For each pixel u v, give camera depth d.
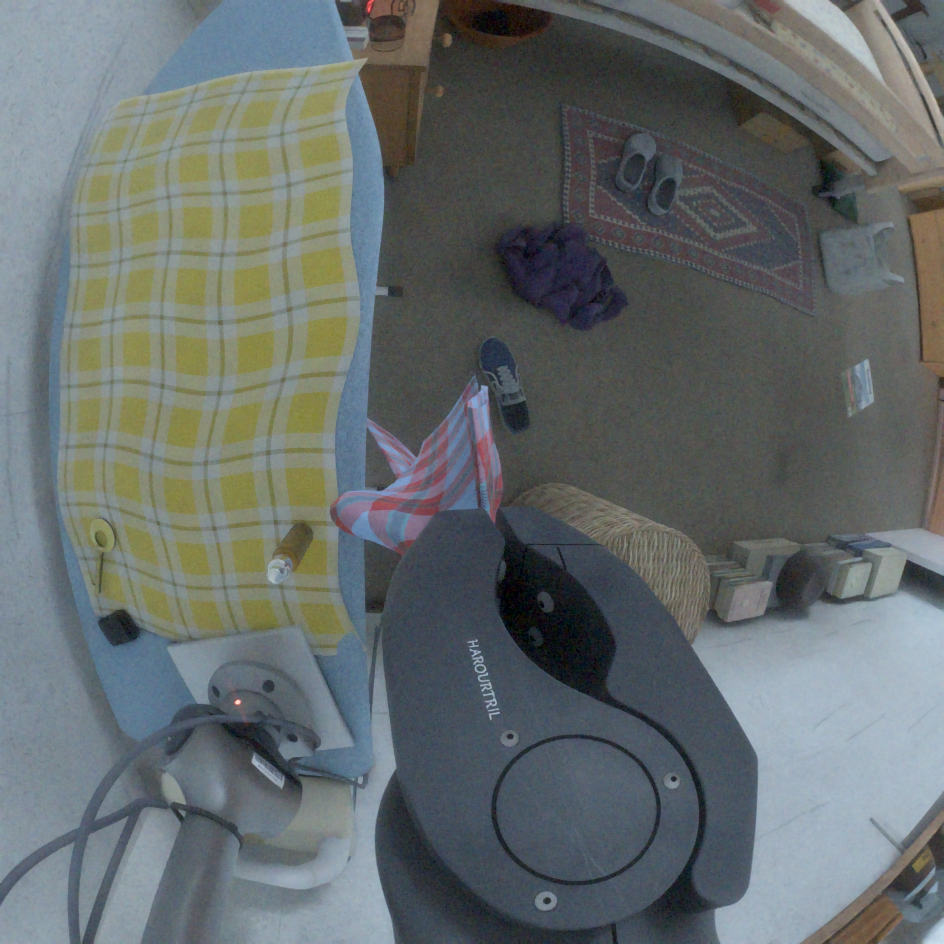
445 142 1.019
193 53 0.220
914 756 0.445
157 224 0.267
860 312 1.324
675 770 0.056
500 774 0.057
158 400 0.301
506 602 0.134
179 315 0.290
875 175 0.820
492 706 0.069
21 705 0.234
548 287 1.091
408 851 0.053
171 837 0.386
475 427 0.177
